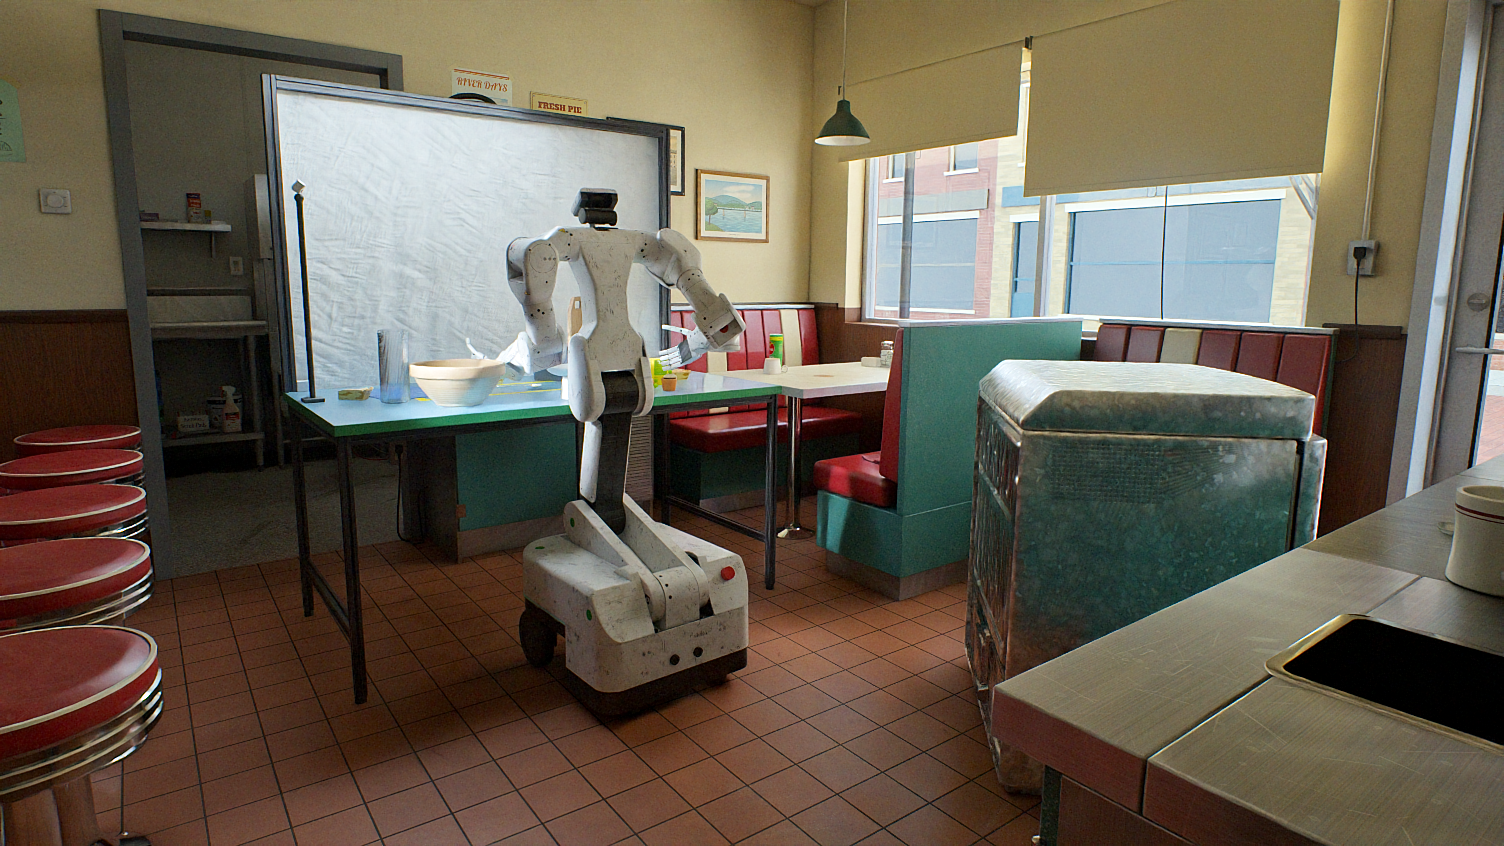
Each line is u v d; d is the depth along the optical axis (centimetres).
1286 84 288.1
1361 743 52.4
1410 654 69.3
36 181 290.4
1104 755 53.0
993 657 216.0
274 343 506.8
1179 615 72.8
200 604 303.4
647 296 367.7
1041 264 393.8
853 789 197.1
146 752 208.3
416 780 198.6
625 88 420.6
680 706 235.0
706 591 237.5
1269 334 294.9
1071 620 184.6
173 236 524.3
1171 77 319.5
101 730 107.3
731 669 245.5
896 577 314.5
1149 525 179.1
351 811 186.6
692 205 453.1
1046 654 186.6
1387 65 267.6
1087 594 183.2
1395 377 274.9
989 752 213.2
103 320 306.0
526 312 238.4
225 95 530.9
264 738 215.7
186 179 524.4
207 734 217.1
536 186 329.7
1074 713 56.0
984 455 240.0
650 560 255.0
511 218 325.5
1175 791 49.4
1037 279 396.2
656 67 429.4
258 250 499.9
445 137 306.1
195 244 531.8
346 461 224.1
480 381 250.9
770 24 468.3
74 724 104.4
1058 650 186.1
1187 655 64.9
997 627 207.5
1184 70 315.4
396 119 295.2
